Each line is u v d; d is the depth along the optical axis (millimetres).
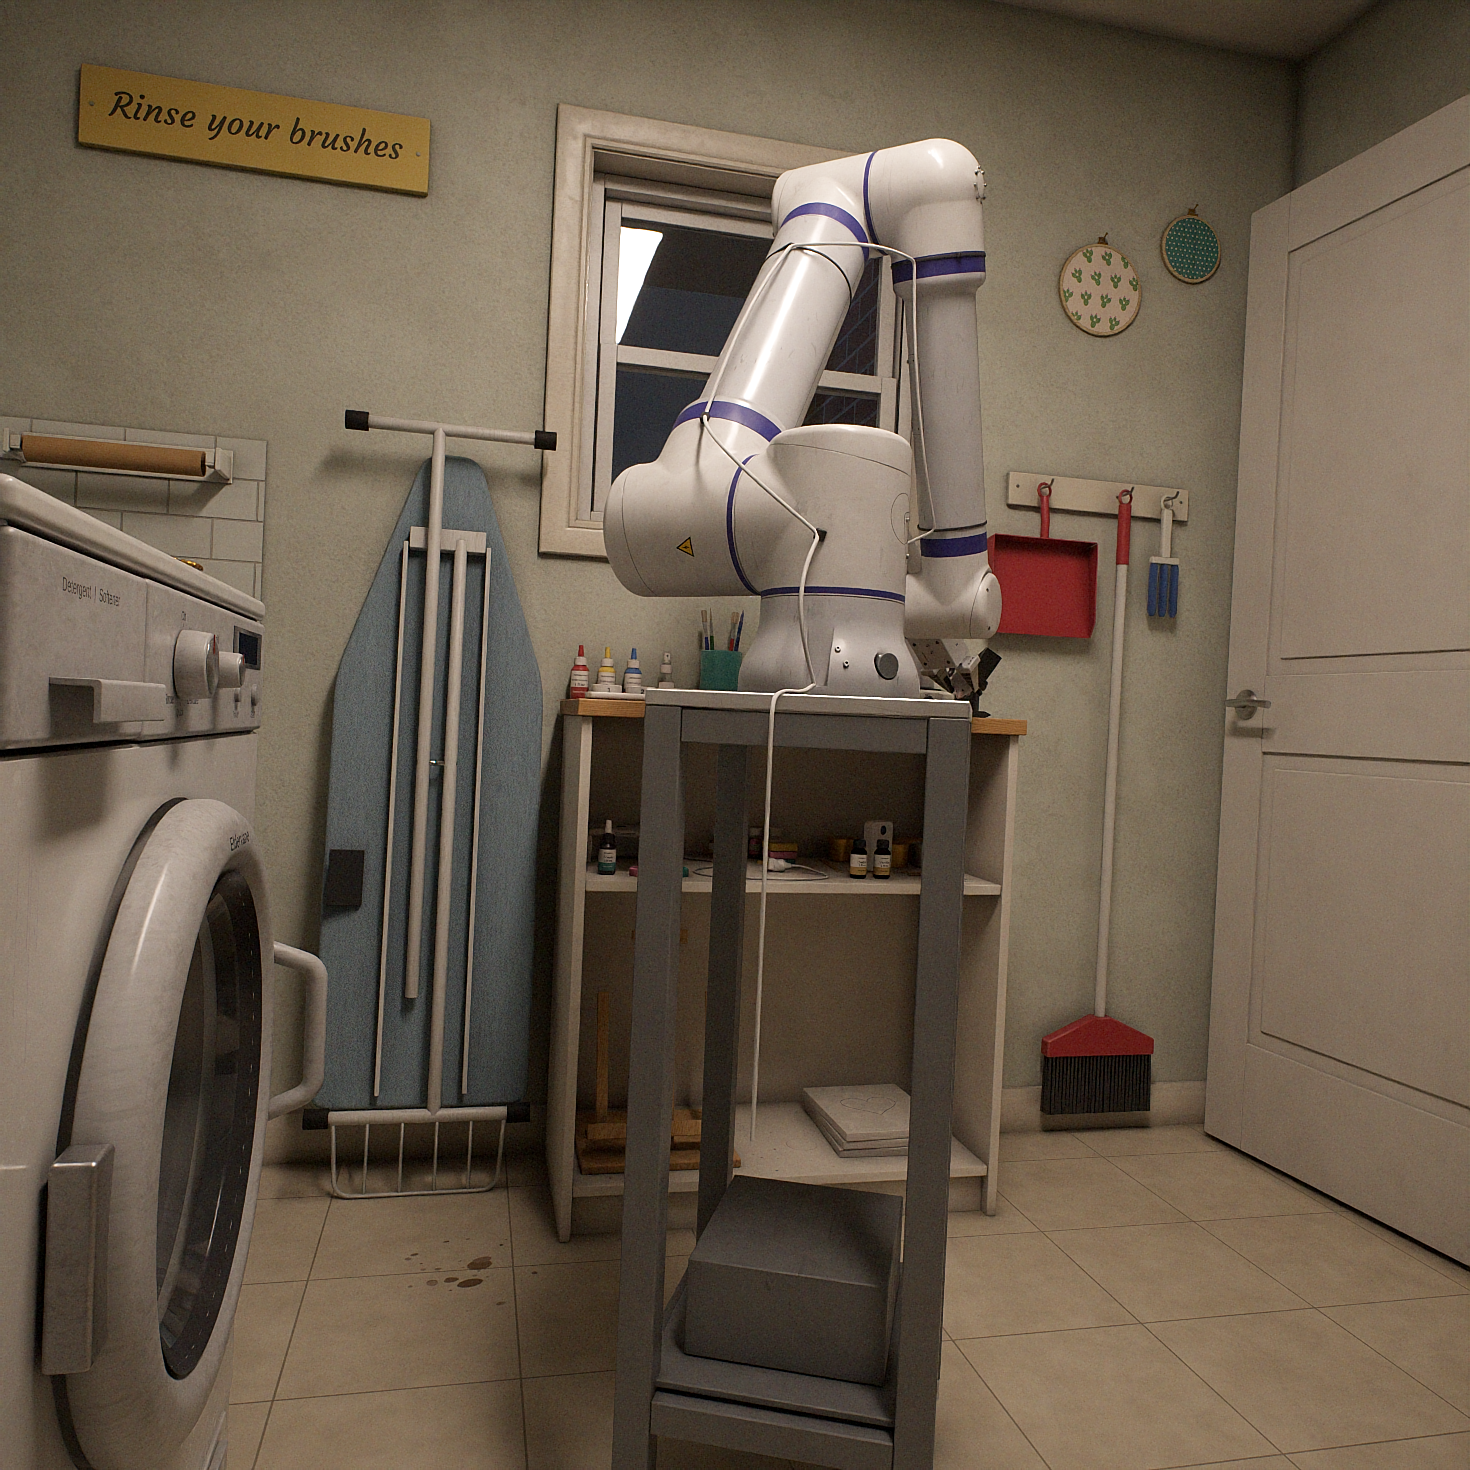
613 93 2235
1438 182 2042
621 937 2253
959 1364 1559
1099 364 2494
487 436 2106
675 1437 1095
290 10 2095
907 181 1490
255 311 2094
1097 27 2473
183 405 2070
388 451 2154
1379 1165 2072
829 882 1971
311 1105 2152
